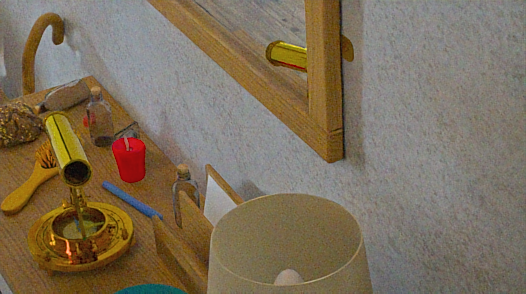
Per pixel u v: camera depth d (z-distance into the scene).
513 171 1.170
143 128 2.126
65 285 1.787
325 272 1.437
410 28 1.254
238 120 1.736
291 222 1.398
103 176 2.011
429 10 1.213
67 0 2.292
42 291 1.779
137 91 2.093
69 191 1.832
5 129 2.089
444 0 1.184
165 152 2.062
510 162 1.170
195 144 1.921
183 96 1.902
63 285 1.787
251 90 1.599
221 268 1.275
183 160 1.994
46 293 1.775
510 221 1.201
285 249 1.426
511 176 1.175
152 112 2.057
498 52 1.132
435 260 1.357
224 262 1.387
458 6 1.166
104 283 1.786
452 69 1.209
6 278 1.817
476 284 1.295
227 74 1.719
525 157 1.145
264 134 1.669
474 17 1.149
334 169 1.511
